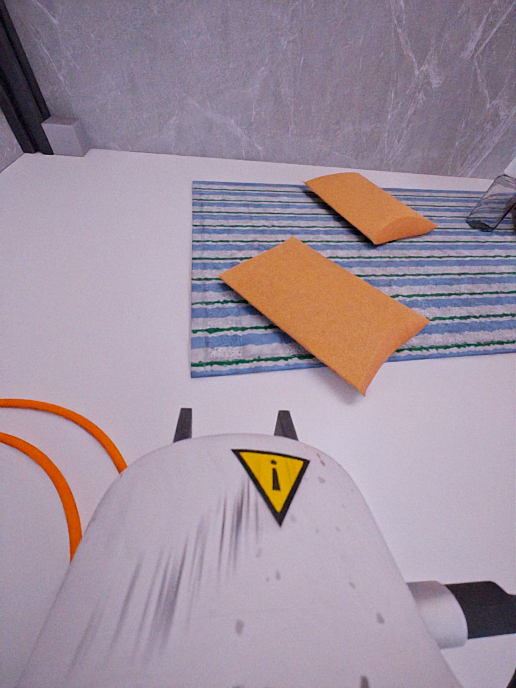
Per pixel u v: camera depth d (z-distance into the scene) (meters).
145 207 0.315
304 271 0.221
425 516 0.145
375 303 0.207
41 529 0.127
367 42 0.340
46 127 0.355
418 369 0.205
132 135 0.398
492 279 0.282
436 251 0.306
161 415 0.165
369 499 0.147
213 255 0.263
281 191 0.365
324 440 0.165
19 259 0.240
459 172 0.472
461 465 0.163
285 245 0.244
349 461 0.159
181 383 0.180
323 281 0.216
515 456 0.170
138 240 0.274
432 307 0.245
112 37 0.321
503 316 0.247
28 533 0.125
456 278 0.277
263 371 0.190
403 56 0.352
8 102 0.332
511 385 0.204
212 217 0.307
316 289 0.209
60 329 0.198
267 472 0.059
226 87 0.363
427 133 0.422
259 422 0.168
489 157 0.456
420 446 0.168
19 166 0.349
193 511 0.050
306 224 0.317
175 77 0.352
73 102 0.364
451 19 0.329
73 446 0.150
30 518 0.129
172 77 0.352
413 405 0.186
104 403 0.167
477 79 0.375
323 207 0.347
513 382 0.206
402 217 0.298
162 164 0.394
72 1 0.299
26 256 0.244
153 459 0.065
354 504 0.062
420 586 0.062
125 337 0.199
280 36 0.330
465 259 0.301
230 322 0.212
